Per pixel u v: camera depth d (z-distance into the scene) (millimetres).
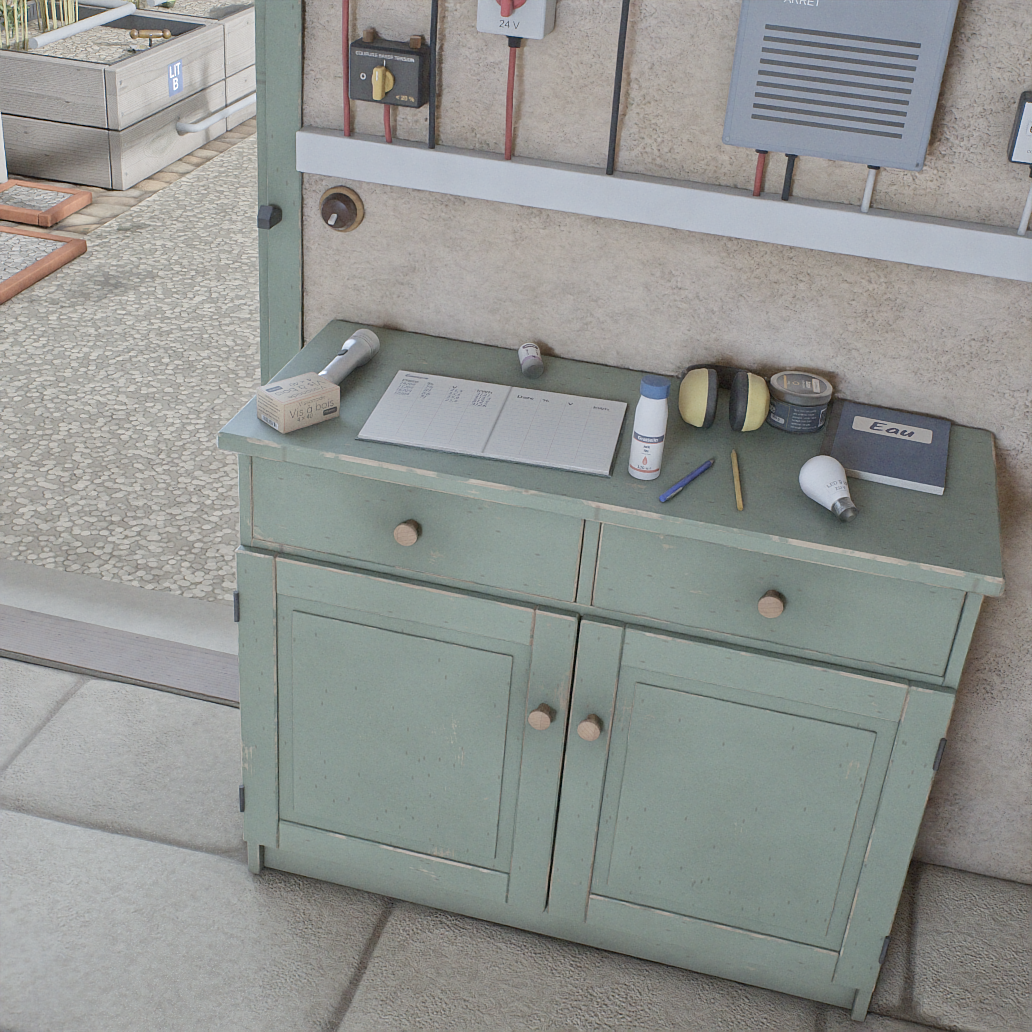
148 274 4608
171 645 2875
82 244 4700
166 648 2865
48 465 3484
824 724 1921
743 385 1991
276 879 2350
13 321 4213
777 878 2065
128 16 5861
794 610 1866
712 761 1996
